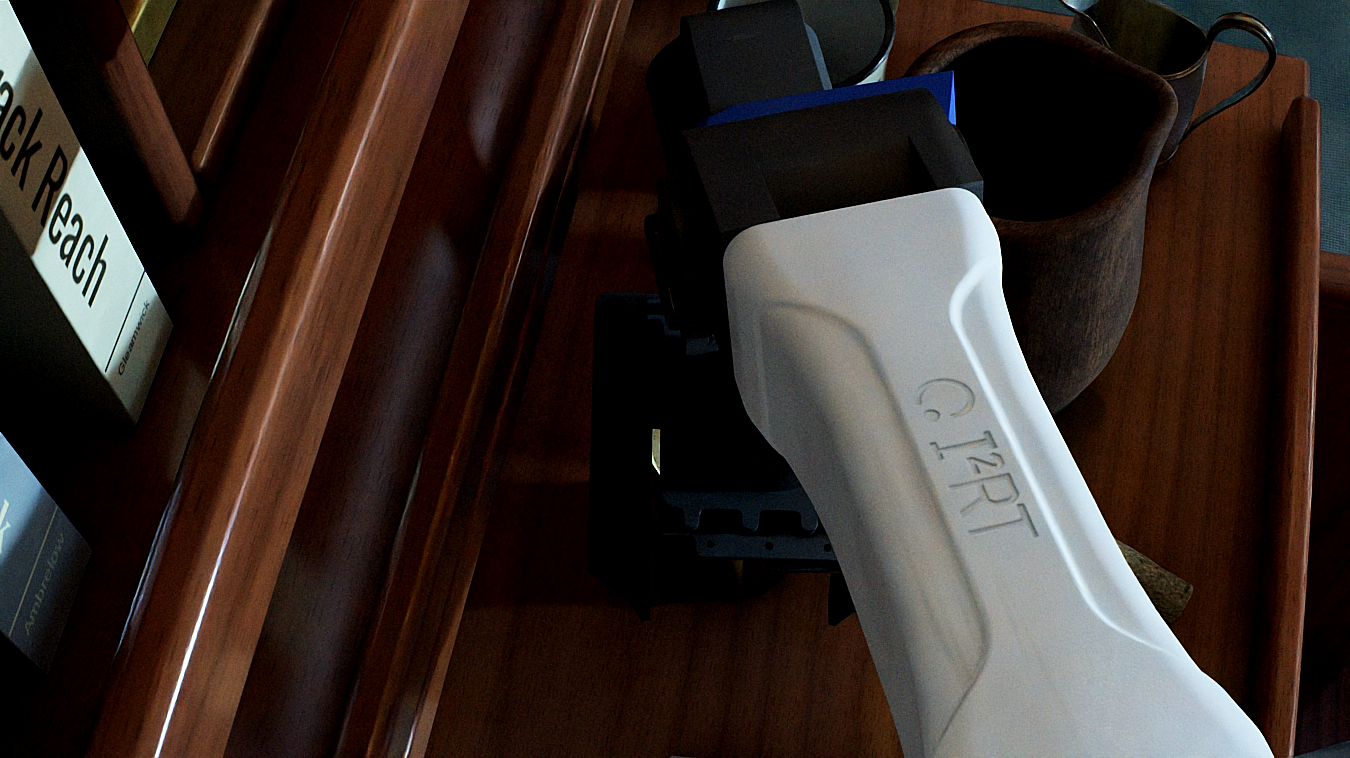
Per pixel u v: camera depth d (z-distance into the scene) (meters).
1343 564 1.448
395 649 0.385
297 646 0.409
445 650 0.418
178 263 0.460
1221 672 0.757
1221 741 0.299
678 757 0.738
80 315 0.395
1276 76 0.908
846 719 0.755
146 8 0.461
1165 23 0.843
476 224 0.462
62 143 0.371
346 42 0.338
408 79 0.346
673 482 0.602
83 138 0.419
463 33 0.492
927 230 0.414
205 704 0.290
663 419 0.610
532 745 0.755
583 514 0.805
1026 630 0.323
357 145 0.327
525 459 0.819
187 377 0.444
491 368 0.419
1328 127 1.435
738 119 0.508
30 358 0.414
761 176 0.435
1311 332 0.800
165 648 0.281
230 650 0.299
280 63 0.490
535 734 0.757
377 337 0.447
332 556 0.420
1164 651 0.316
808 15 0.879
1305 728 1.634
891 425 0.370
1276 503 0.768
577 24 0.464
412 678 0.389
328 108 0.330
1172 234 0.863
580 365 0.840
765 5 0.530
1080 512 0.346
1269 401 0.818
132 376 0.430
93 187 0.390
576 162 0.475
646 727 0.757
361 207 0.331
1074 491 0.351
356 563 0.419
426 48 0.354
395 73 0.338
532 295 0.452
